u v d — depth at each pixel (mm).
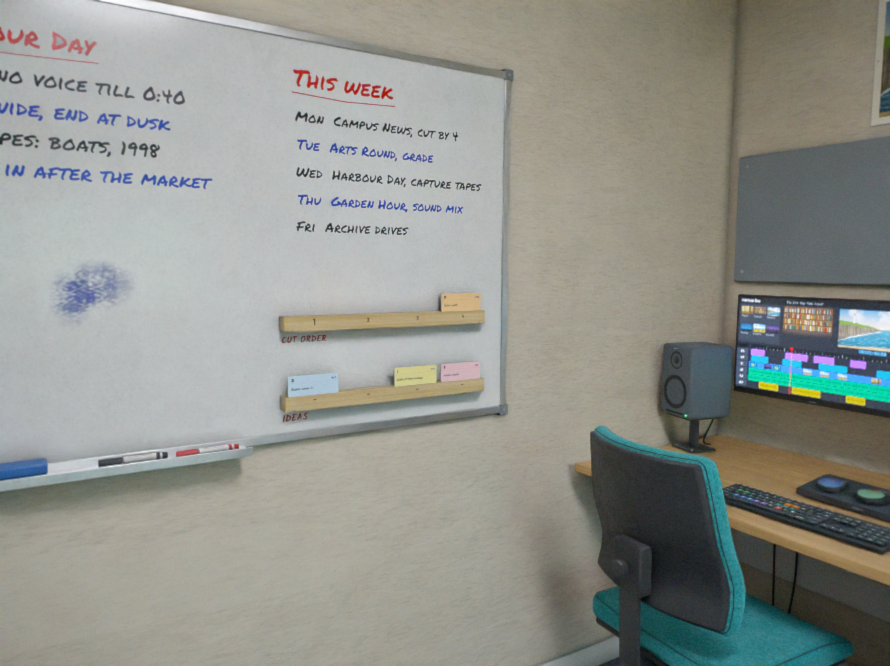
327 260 1685
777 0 2328
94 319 1422
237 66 1532
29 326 1361
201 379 1548
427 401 1876
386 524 1856
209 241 1532
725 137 2479
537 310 2076
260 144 1574
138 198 1447
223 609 1635
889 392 1899
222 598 1631
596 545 2301
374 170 1732
